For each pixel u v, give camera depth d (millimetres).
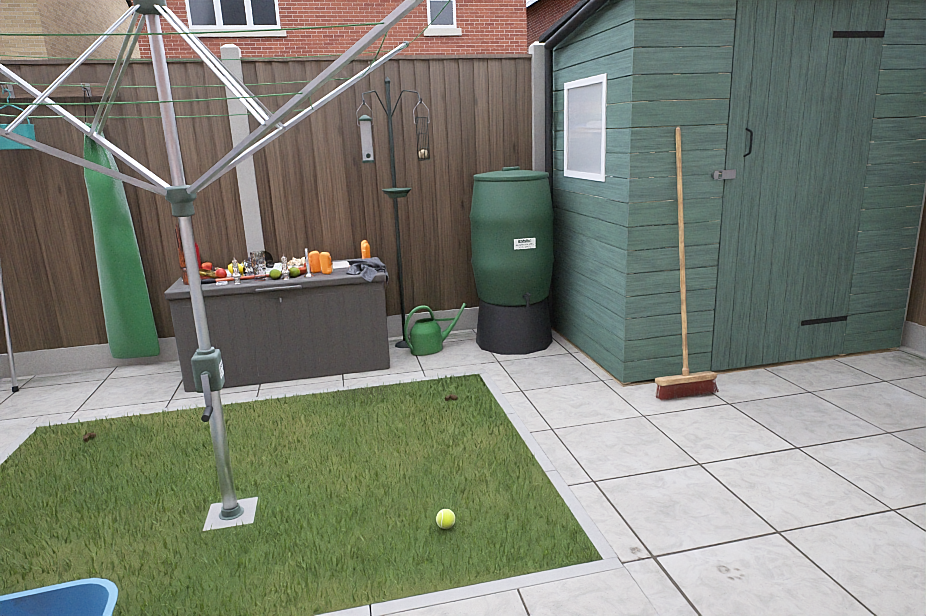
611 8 2972
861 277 3412
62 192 3552
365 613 1763
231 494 2227
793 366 3428
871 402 2954
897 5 3046
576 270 3717
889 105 3178
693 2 2814
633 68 2829
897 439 2605
